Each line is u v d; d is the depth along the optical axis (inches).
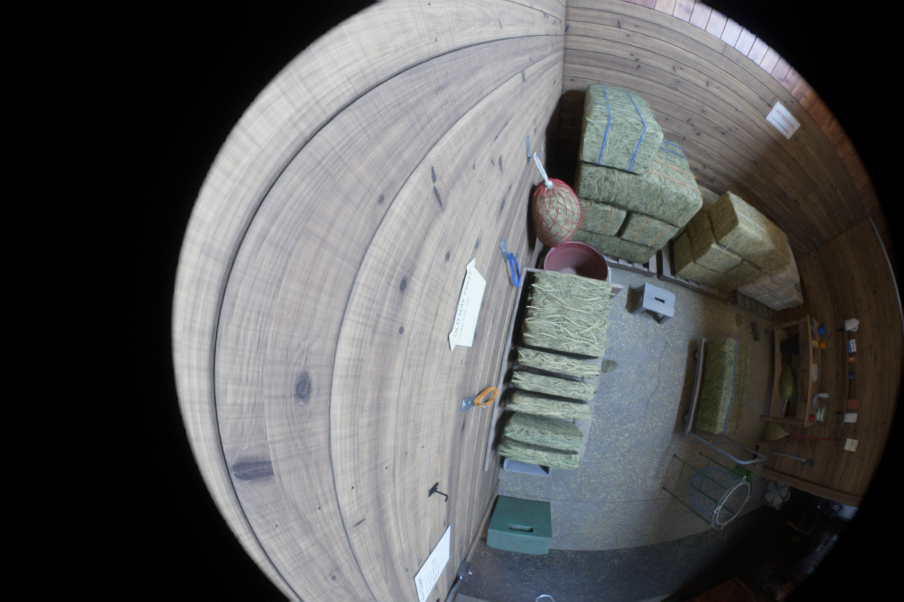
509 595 50.42
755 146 25.82
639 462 67.23
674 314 78.12
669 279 78.10
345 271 5.75
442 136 8.26
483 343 27.94
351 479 5.87
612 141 29.99
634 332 77.00
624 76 26.70
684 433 62.08
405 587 6.10
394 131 4.95
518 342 53.31
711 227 50.95
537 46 10.64
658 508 61.79
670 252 83.76
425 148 7.44
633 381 73.58
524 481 67.08
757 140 23.03
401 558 7.59
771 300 65.10
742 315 77.42
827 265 32.18
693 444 67.23
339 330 6.02
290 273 3.24
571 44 18.92
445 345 16.88
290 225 2.69
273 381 2.80
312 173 2.62
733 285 65.80
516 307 44.38
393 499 8.99
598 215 55.46
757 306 73.44
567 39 17.22
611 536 59.92
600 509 63.54
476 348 25.09
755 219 36.78
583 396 38.27
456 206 13.37
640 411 71.31
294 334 3.76
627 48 16.04
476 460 31.74
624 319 78.05
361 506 5.94
